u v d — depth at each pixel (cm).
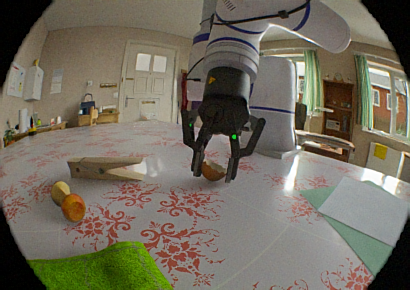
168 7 150.7
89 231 10.6
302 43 194.3
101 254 7.3
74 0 59.3
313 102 202.8
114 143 47.2
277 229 13.8
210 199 20.2
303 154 46.1
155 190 21.3
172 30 232.3
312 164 35.7
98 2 90.3
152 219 15.0
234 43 21.0
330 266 7.0
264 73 38.8
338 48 16.2
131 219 14.3
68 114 169.2
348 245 8.3
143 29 209.6
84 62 163.2
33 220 7.3
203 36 35.8
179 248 11.5
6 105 40.0
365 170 29.3
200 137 24.8
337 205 16.0
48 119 143.3
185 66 289.0
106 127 89.8
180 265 9.6
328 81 159.0
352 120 144.1
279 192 22.0
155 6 142.8
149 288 5.2
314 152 121.4
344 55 139.2
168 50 256.2
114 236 11.2
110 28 169.1
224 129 24.0
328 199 18.1
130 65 220.2
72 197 10.7
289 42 213.3
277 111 41.8
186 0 136.0
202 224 15.1
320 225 13.0
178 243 12.1
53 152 31.1
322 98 195.0
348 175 26.9
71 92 163.7
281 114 41.9
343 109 162.9
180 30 234.6
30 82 81.1
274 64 38.8
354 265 5.5
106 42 176.0
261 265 9.4
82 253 7.6
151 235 12.6
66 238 8.2
